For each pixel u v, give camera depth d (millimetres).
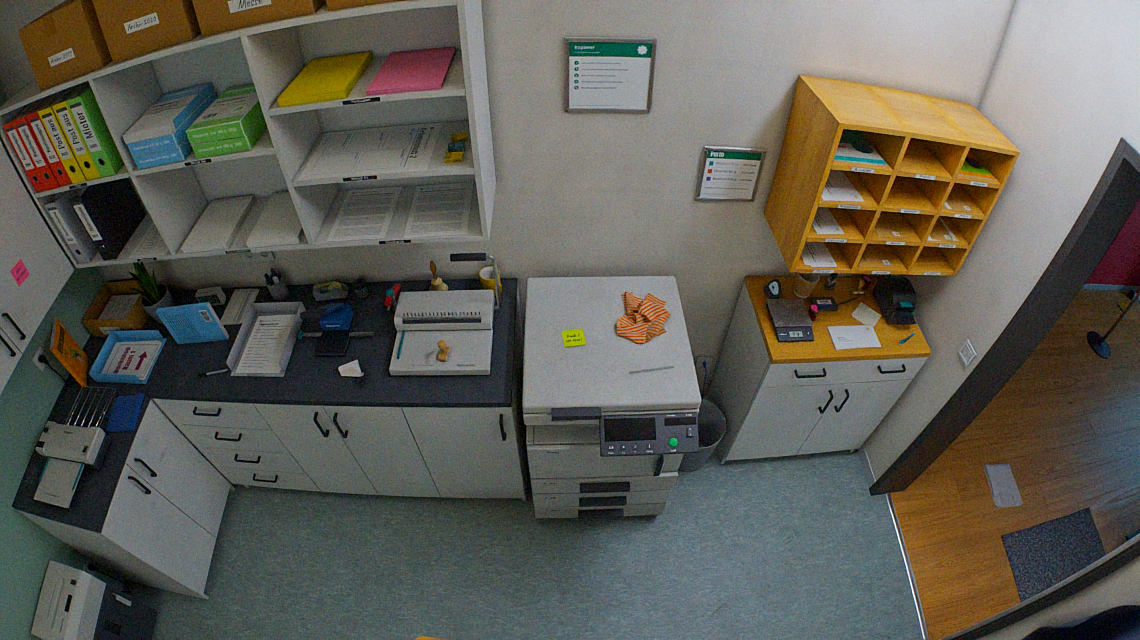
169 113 1390
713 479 2655
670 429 1793
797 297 2244
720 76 1648
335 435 2074
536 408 1783
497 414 1957
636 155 1883
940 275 2018
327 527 2452
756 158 1879
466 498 2591
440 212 1818
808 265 1847
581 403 1782
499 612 2218
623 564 2372
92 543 1626
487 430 2040
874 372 2122
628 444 1777
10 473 1475
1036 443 2663
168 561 1865
